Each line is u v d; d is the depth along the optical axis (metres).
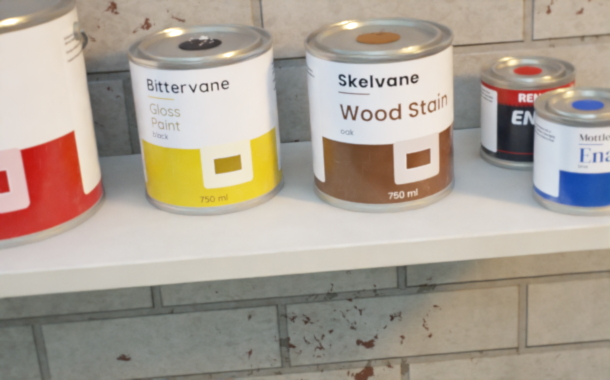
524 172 0.802
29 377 0.975
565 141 0.708
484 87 0.807
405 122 0.724
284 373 0.988
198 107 0.732
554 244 0.713
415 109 0.724
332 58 0.717
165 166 0.759
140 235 0.740
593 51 0.881
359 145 0.733
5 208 0.723
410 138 0.730
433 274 0.955
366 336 0.977
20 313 0.948
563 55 0.881
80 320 0.954
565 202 0.725
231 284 0.948
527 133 0.793
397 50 0.712
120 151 0.893
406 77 0.712
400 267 0.951
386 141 0.728
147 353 0.971
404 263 0.713
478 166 0.819
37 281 0.703
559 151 0.714
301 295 0.956
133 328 0.960
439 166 0.753
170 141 0.747
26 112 0.709
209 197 0.759
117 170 0.860
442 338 0.982
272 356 0.980
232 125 0.743
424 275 0.955
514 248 0.713
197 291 0.949
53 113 0.724
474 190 0.776
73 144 0.746
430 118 0.733
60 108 0.729
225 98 0.734
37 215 0.735
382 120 0.722
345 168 0.745
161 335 0.965
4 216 0.725
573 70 0.805
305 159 0.857
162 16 0.850
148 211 0.778
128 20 0.850
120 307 0.951
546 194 0.735
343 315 0.967
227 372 0.984
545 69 0.812
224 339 0.970
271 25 0.858
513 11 0.864
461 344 0.986
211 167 0.750
